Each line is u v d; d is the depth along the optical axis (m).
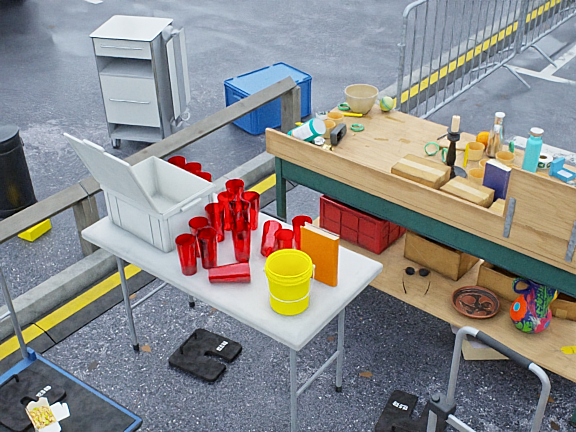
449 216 3.091
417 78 6.332
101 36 4.880
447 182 3.197
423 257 3.739
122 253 3.112
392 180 3.203
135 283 4.065
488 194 3.110
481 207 2.975
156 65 4.975
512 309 3.325
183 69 5.207
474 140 3.674
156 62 4.968
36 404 3.040
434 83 6.176
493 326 3.391
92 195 4.089
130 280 4.065
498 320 3.424
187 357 3.585
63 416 3.027
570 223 2.733
